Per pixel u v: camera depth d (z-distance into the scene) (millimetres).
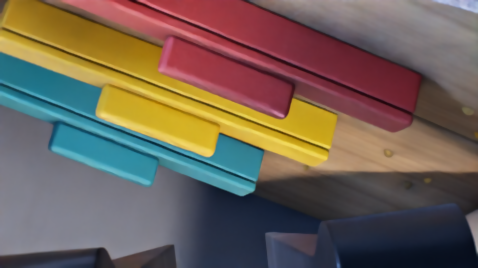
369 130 661
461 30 534
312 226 841
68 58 606
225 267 809
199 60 546
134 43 620
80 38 611
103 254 186
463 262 178
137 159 698
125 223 788
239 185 715
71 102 684
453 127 631
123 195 791
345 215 802
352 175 731
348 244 180
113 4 532
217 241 811
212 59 548
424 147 665
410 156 681
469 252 179
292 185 773
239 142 721
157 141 700
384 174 717
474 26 527
